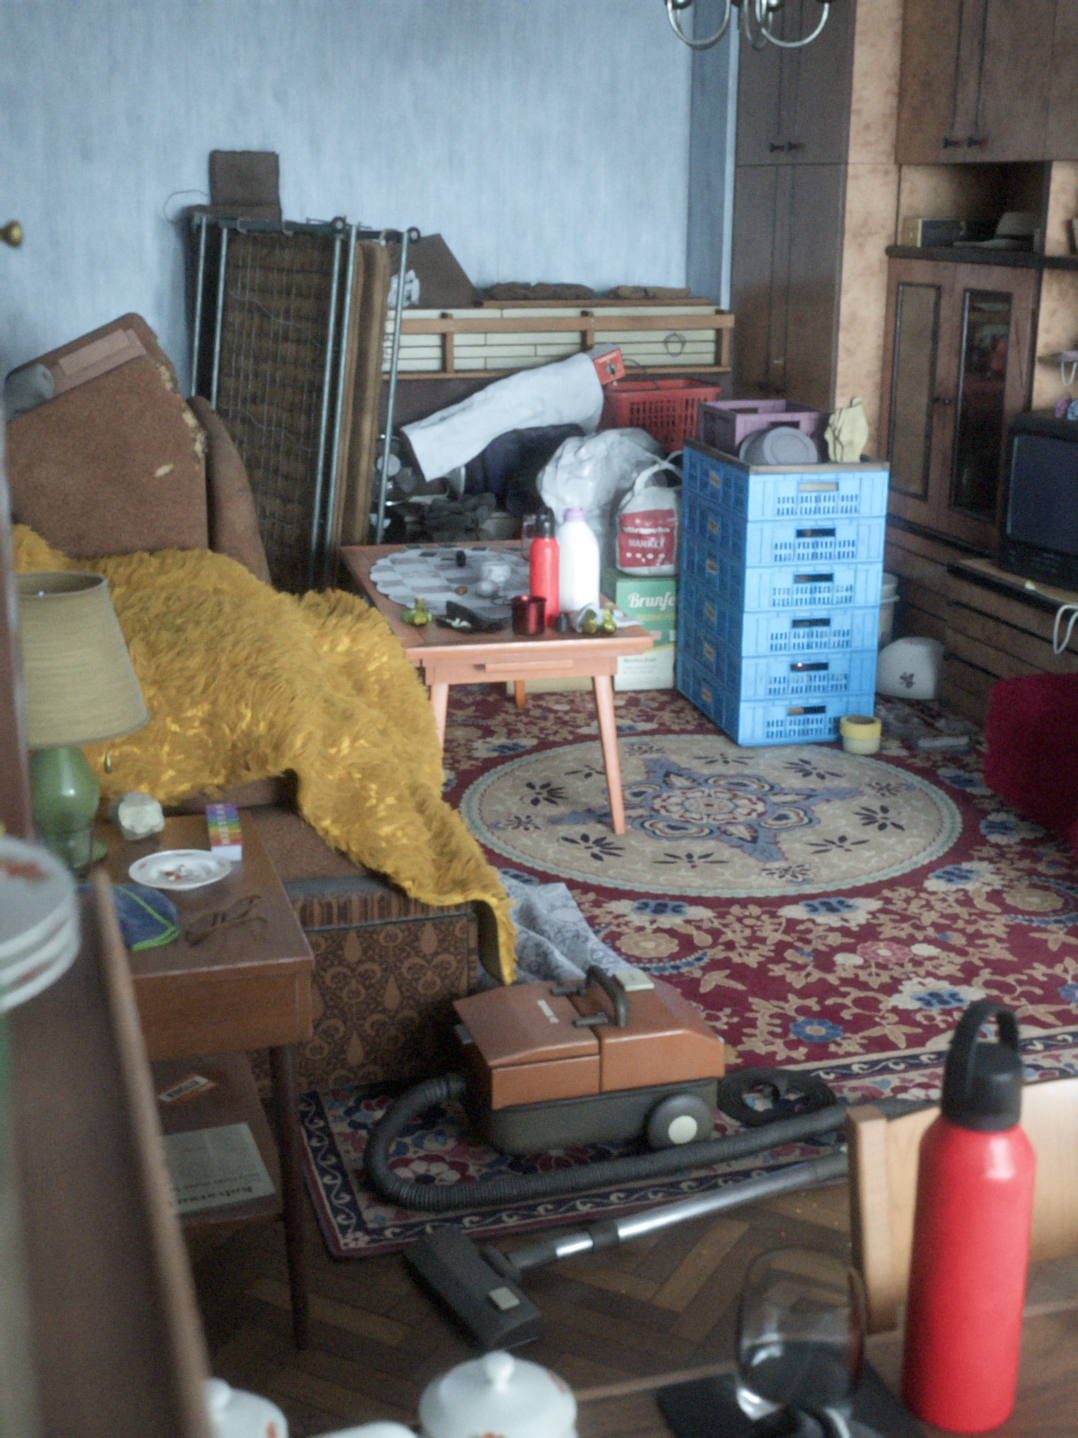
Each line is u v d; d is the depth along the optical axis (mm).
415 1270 2598
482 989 3453
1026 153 5189
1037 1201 1429
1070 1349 1241
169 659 2880
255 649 3005
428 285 6729
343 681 3534
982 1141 1107
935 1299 1138
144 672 2862
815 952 3720
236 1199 2422
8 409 4037
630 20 6850
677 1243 2701
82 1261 463
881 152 5915
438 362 6552
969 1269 1121
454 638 4194
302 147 6635
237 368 6073
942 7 5570
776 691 5055
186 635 2978
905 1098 3044
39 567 3451
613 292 6743
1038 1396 1193
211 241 6498
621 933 3808
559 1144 2872
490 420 6284
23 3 6238
